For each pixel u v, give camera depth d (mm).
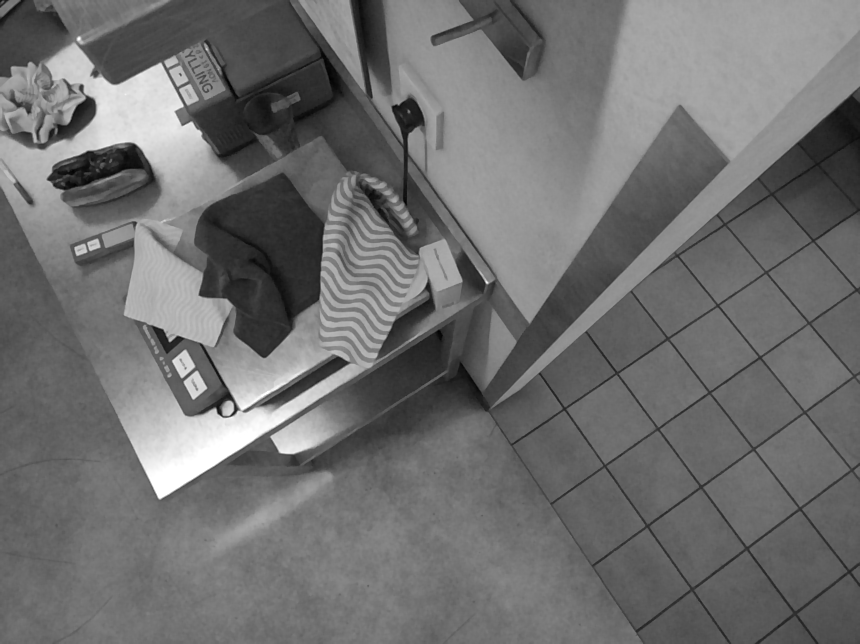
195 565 1685
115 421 1792
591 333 1845
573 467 1742
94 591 1671
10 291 1903
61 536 1709
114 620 1651
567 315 707
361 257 875
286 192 890
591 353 1829
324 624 1642
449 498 1723
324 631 1637
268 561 1685
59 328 1869
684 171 373
